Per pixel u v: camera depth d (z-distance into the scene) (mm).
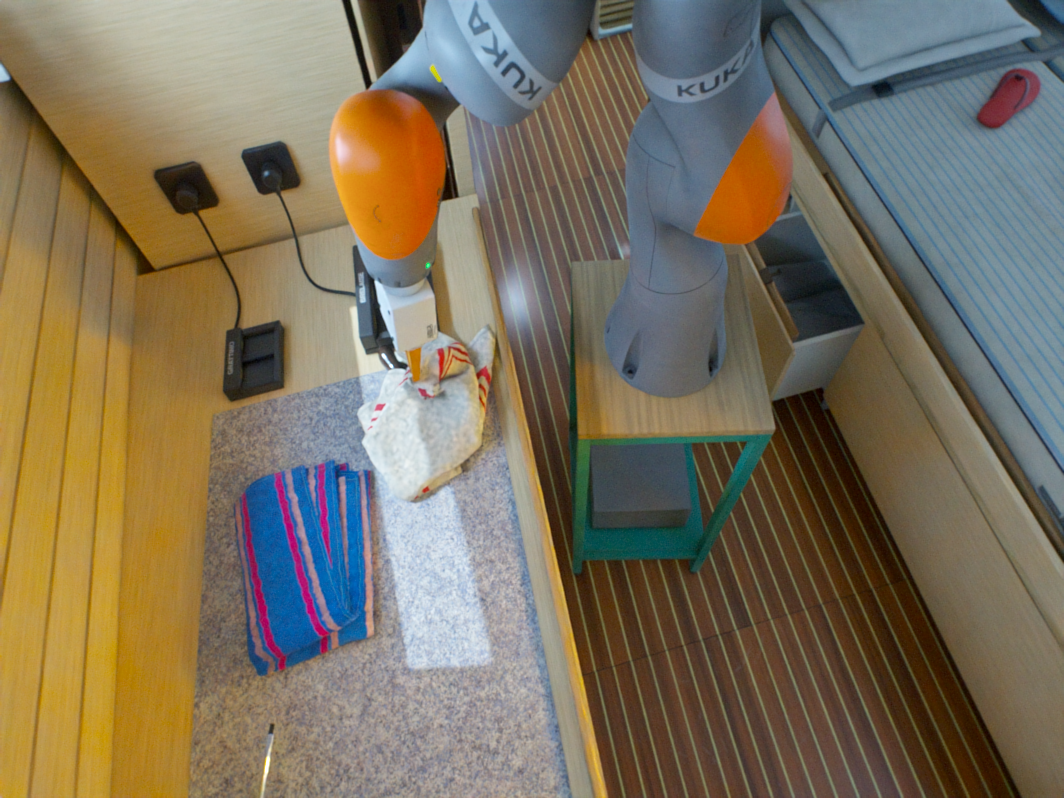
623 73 2691
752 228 784
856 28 1626
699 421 1059
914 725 1450
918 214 1438
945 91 1625
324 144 1075
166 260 1180
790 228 1853
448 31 523
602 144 2484
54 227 949
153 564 892
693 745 1463
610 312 1147
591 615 1621
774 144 713
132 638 843
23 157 921
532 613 819
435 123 705
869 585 1606
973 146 1526
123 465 966
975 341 1290
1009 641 1274
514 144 2523
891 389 1499
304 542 855
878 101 1626
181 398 1026
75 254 984
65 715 717
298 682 800
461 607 830
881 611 1574
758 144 698
